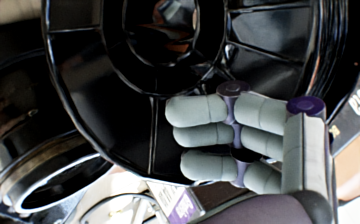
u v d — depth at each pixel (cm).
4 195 50.6
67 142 49.0
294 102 26.7
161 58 41.3
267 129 27.3
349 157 58.6
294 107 26.4
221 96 28.0
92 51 43.1
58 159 48.8
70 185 57.0
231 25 36.8
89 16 42.9
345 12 39.0
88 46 43.3
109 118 42.9
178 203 102.5
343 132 56.9
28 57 51.6
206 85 38.2
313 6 33.7
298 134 24.7
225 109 28.1
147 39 42.1
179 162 40.0
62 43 44.6
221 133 29.4
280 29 35.1
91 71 43.3
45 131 49.5
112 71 42.3
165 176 40.5
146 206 138.0
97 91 43.2
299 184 22.3
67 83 44.7
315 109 26.1
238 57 36.8
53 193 56.4
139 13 41.9
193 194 94.5
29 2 50.4
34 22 52.3
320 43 34.1
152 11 42.9
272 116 26.8
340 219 112.7
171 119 28.2
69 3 43.8
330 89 40.6
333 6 37.4
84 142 49.4
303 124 25.2
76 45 43.9
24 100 50.2
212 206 94.0
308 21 34.1
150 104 40.8
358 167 58.0
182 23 45.6
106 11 42.2
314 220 21.3
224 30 36.9
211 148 38.5
